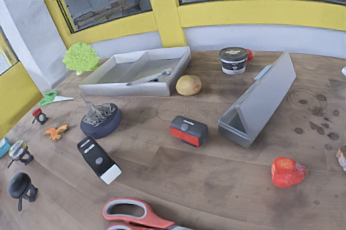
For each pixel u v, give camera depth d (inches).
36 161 13.01
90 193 9.67
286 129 9.75
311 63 14.28
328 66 13.29
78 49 22.63
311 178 7.04
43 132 16.27
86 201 9.27
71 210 8.92
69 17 32.68
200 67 18.12
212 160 9.64
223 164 9.26
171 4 21.67
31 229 8.06
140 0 170.40
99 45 33.38
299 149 8.47
